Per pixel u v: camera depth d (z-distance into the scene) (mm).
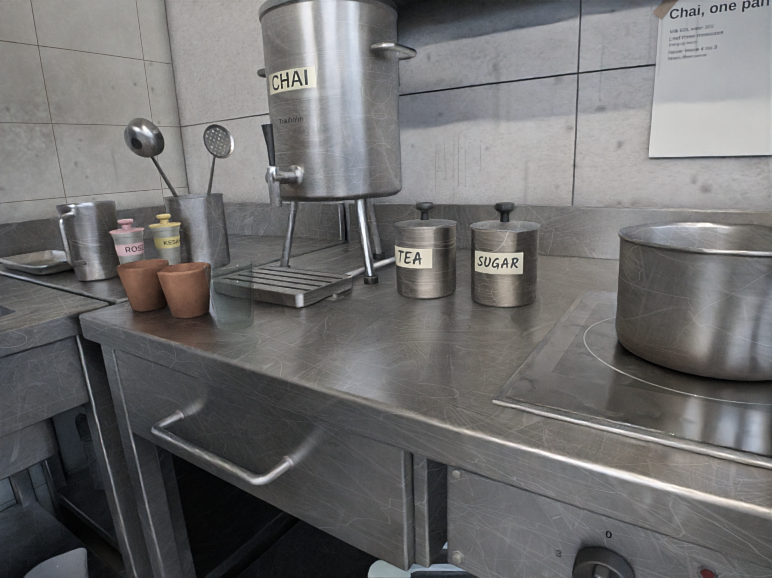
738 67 738
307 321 612
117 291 814
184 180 1594
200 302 646
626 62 826
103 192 1373
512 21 915
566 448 320
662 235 509
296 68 712
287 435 498
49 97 1224
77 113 1288
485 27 946
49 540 1097
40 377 689
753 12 711
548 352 466
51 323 677
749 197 773
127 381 682
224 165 1480
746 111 745
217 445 583
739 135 757
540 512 354
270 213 1373
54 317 681
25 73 1171
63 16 1227
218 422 569
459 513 398
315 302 696
